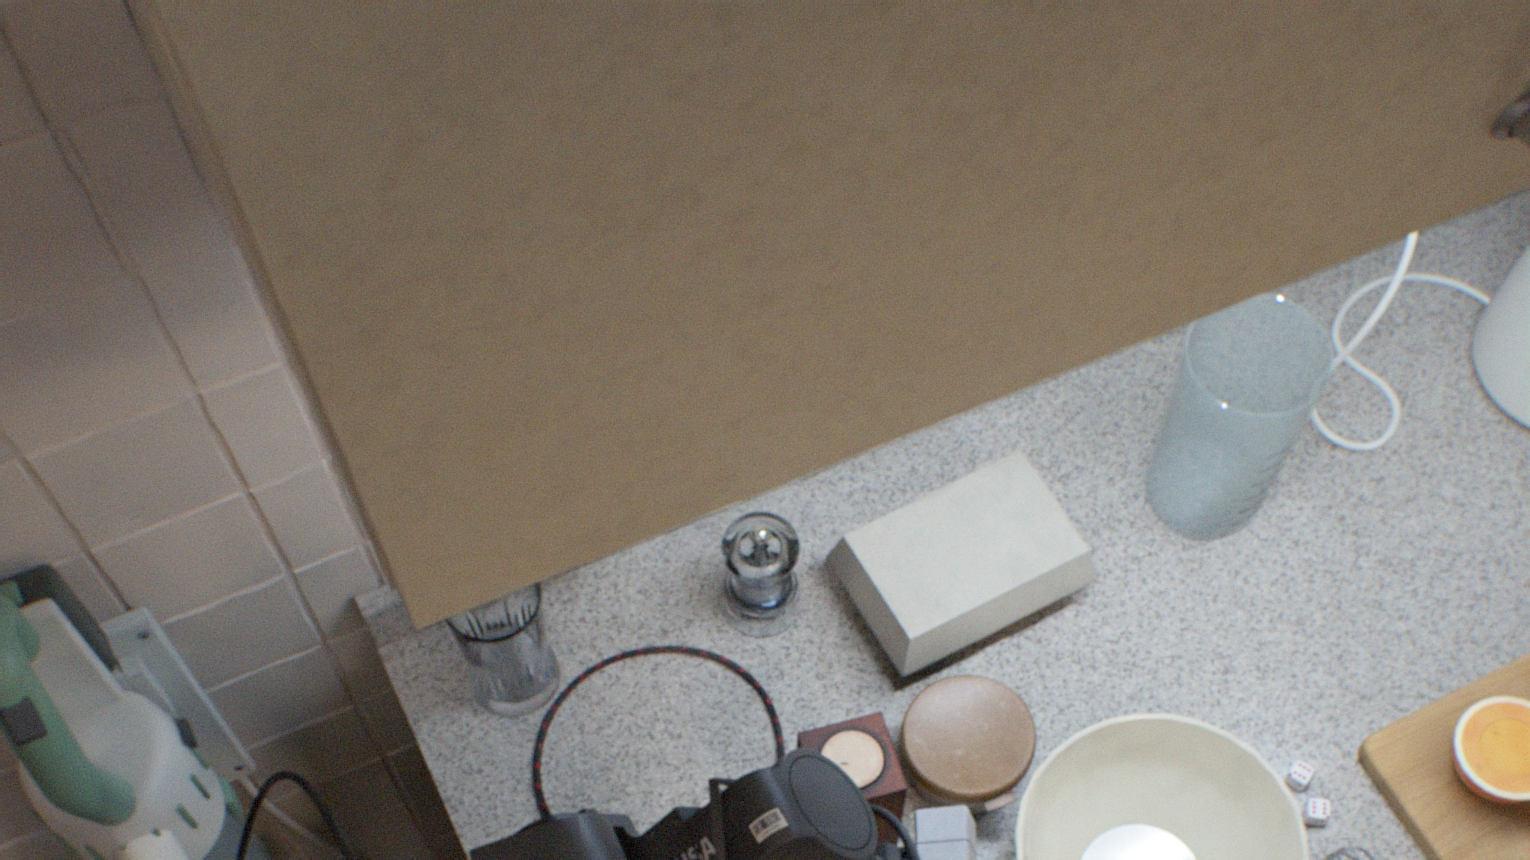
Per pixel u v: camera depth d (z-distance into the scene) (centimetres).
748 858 74.6
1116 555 128.6
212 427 101.5
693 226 51.7
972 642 122.3
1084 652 125.9
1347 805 121.8
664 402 58.9
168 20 38.4
